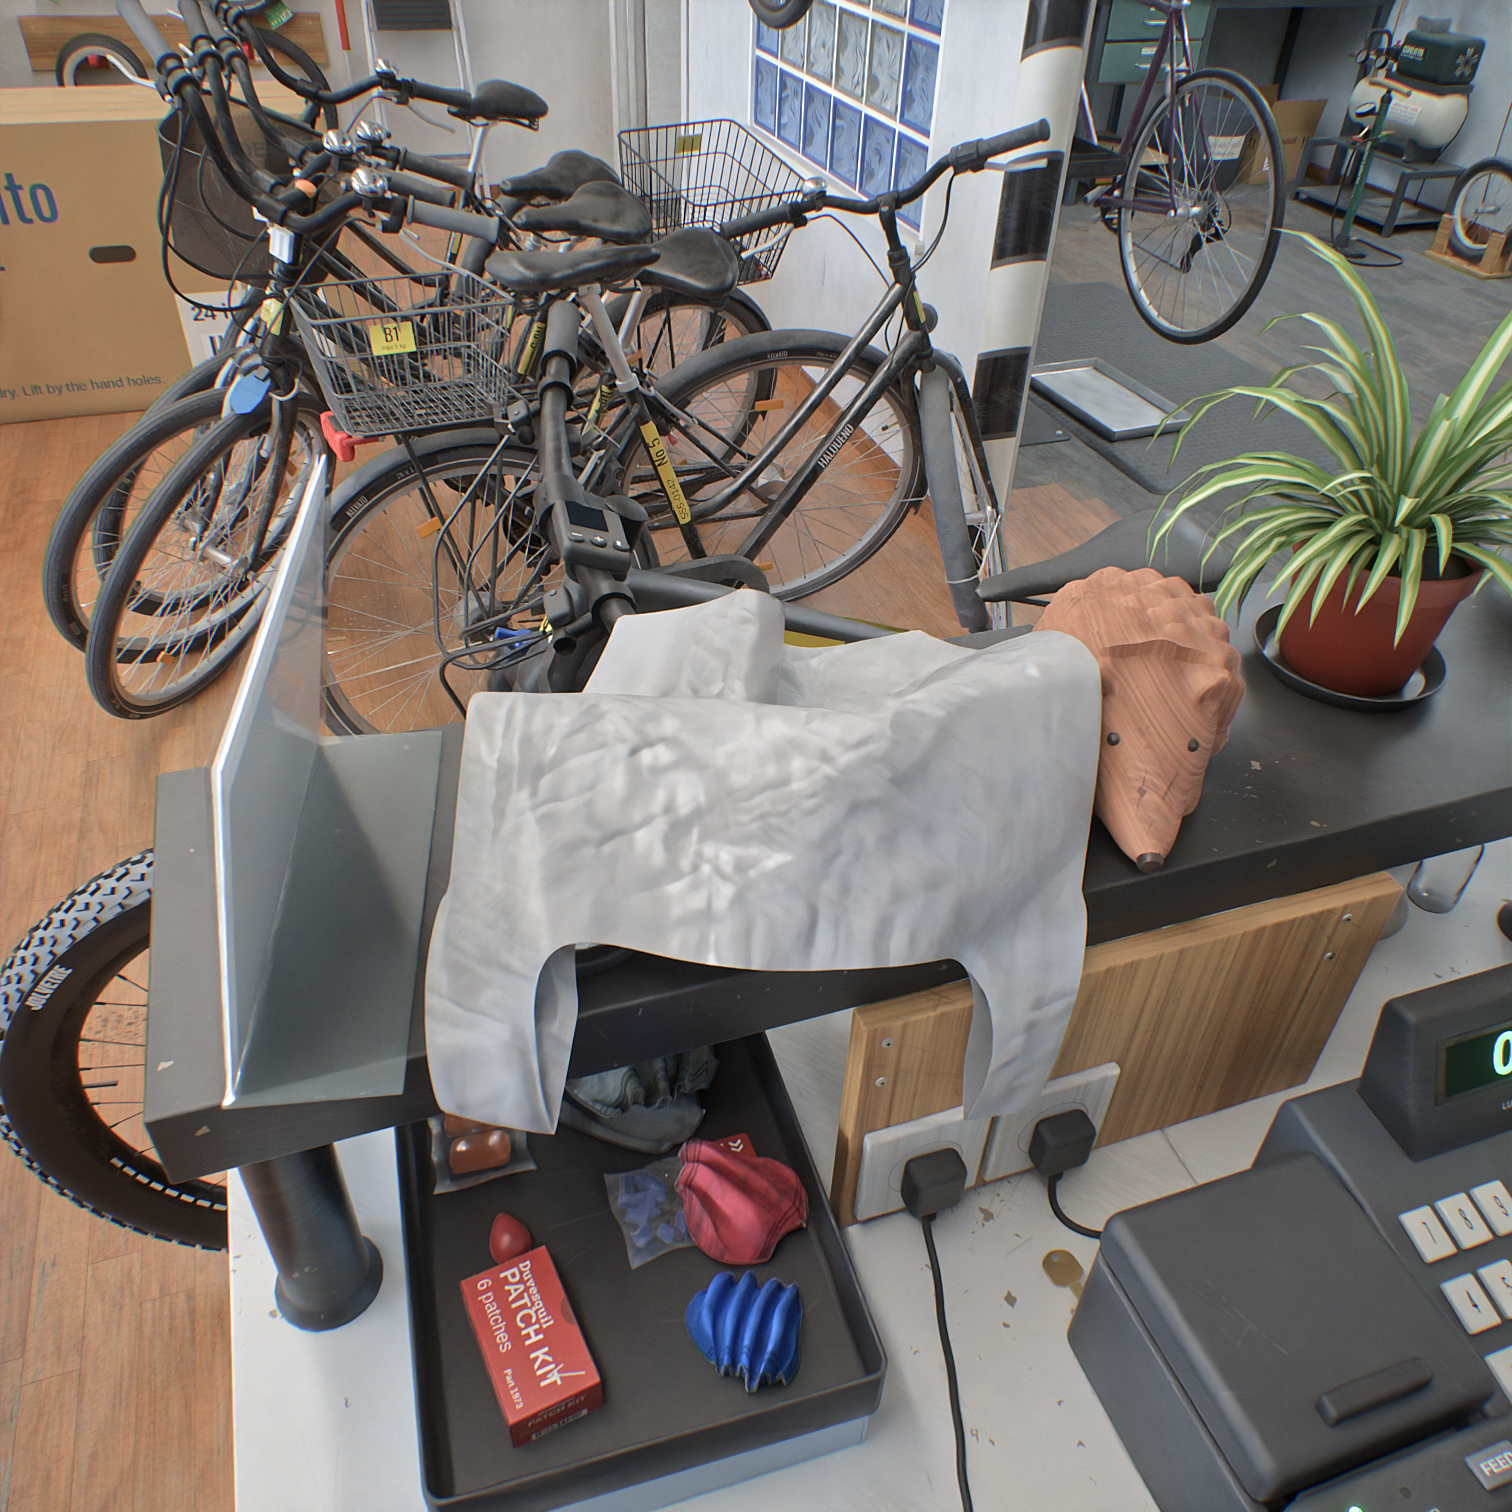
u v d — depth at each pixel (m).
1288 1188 0.679
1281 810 0.753
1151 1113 0.845
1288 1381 0.596
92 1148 1.363
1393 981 0.982
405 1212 0.691
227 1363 1.483
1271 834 0.736
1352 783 0.776
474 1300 0.666
